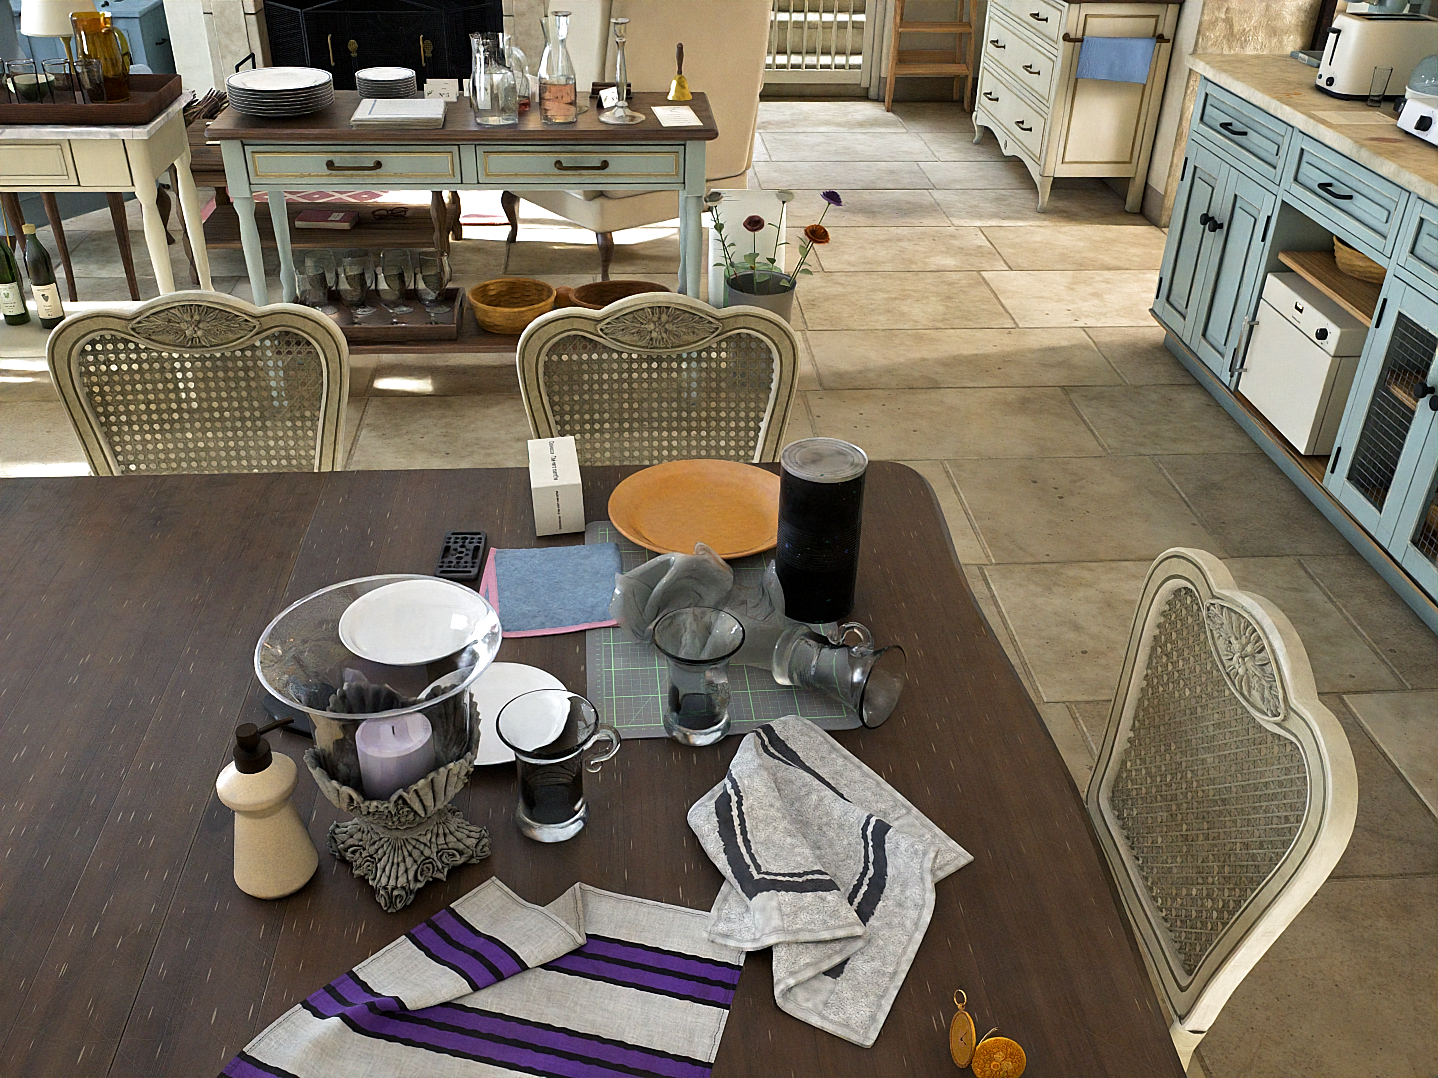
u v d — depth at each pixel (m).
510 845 1.235
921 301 4.526
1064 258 4.943
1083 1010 1.087
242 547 1.675
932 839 1.248
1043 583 3.011
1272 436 3.451
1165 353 4.182
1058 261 4.912
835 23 6.883
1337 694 2.685
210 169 4.317
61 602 1.561
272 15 6.035
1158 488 3.412
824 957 1.117
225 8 5.792
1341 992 2.033
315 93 3.353
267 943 1.128
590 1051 1.041
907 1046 1.054
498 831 1.250
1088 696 2.655
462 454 3.489
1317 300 3.305
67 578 1.605
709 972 1.111
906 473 1.884
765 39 4.369
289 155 3.301
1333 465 3.155
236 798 1.105
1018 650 2.792
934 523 1.764
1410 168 2.793
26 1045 1.037
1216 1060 1.922
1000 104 5.881
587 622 1.536
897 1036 1.061
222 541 1.686
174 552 1.661
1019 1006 1.089
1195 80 4.994
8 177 3.266
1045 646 2.800
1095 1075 1.034
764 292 3.898
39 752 1.332
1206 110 3.810
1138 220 5.366
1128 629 2.861
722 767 1.335
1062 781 1.328
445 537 1.686
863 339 4.226
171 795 1.283
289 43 6.216
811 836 1.247
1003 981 1.111
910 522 1.765
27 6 3.601
